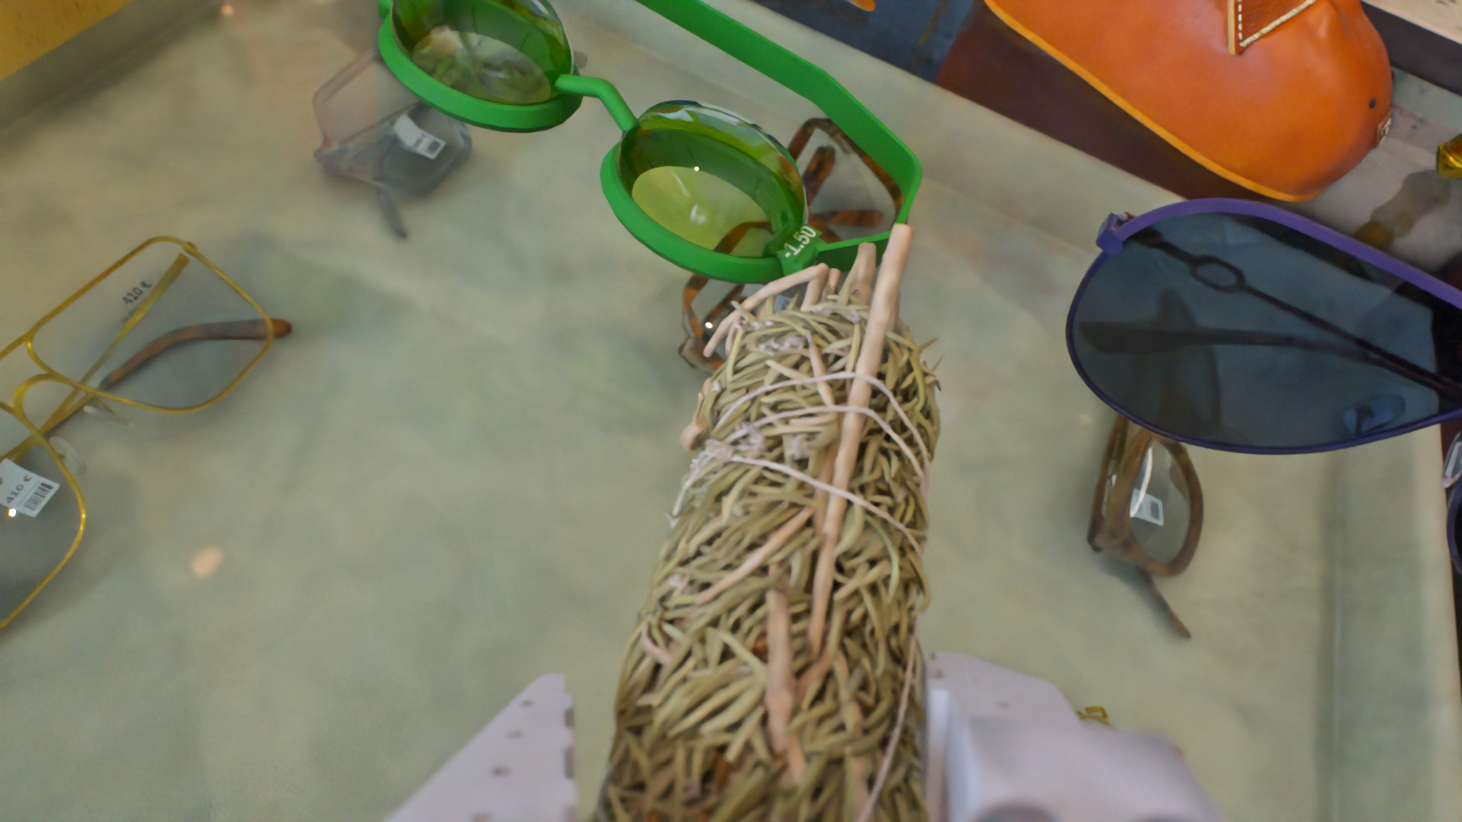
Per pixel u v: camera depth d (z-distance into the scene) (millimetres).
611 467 311
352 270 334
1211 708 308
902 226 148
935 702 120
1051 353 387
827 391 145
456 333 328
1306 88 248
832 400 144
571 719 114
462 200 364
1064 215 418
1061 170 403
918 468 147
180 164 344
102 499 269
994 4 295
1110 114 412
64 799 226
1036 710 114
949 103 404
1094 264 191
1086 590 324
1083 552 333
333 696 252
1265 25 247
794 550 128
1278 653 326
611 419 322
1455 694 283
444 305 334
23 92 335
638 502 306
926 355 371
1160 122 274
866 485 147
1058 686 301
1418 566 314
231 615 258
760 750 108
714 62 433
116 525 266
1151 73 269
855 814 108
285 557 271
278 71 382
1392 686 299
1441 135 347
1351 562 348
